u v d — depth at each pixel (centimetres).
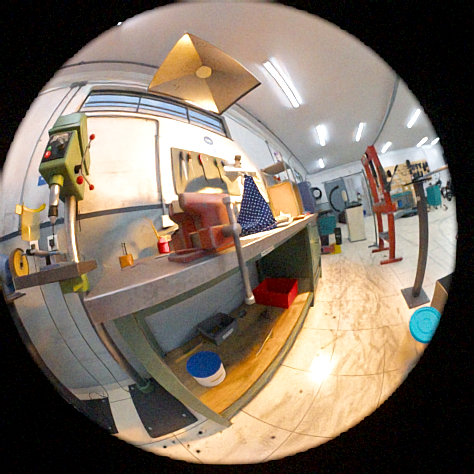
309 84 96.1
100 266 51.5
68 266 15.8
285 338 60.3
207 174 117.9
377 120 100.0
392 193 253.6
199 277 21.1
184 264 23.4
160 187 84.6
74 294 34.6
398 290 39.8
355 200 690.3
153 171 83.3
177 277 18.4
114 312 10.9
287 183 173.7
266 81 107.4
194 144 114.1
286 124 219.2
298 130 239.6
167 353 60.9
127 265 38.6
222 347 66.0
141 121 74.9
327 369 32.5
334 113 151.2
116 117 57.6
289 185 172.2
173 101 108.0
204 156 118.7
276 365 43.3
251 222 63.6
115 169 62.8
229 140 157.8
